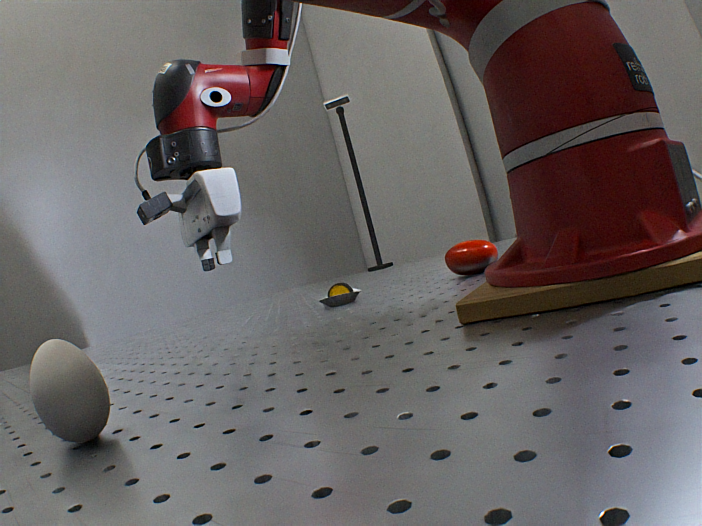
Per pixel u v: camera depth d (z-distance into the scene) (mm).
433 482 97
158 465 142
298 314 583
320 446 136
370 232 1291
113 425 206
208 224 506
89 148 1078
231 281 1430
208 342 501
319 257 1848
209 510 104
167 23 1382
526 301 238
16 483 128
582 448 89
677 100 763
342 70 2054
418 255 1961
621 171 224
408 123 1892
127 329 1083
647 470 69
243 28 588
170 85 524
